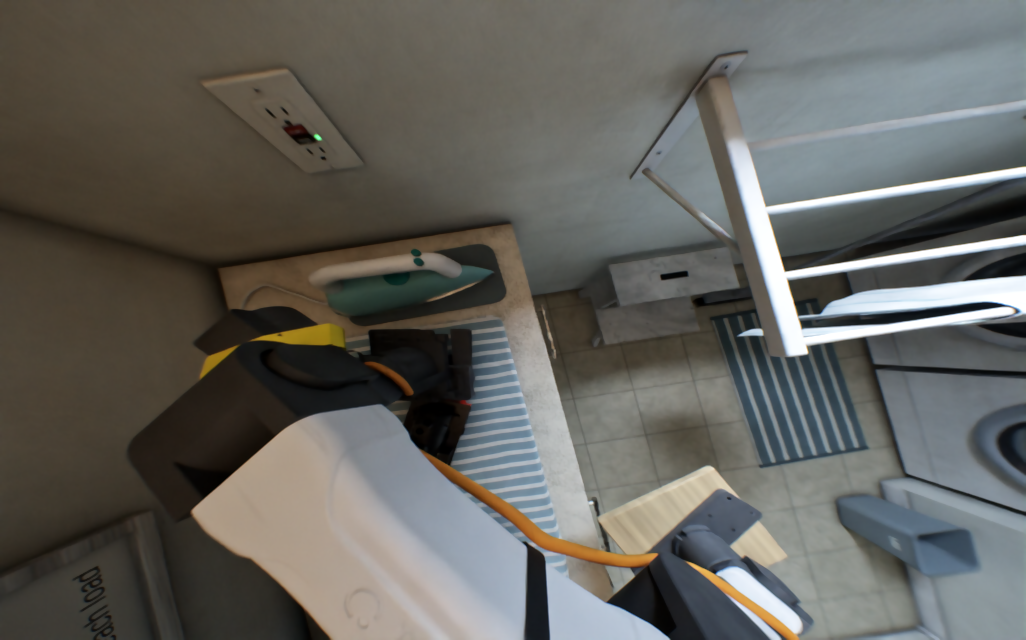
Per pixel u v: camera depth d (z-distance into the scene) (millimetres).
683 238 831
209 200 355
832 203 285
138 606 331
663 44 244
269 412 103
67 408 325
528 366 528
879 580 1395
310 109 250
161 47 193
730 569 273
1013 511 1109
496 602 88
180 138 263
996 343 999
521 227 579
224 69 212
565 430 525
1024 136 515
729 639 114
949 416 1186
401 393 226
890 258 282
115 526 324
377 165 338
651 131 351
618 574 1405
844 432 1403
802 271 283
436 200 432
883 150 488
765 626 201
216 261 524
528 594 97
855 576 1396
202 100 232
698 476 398
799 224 869
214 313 521
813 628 1393
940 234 1422
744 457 1409
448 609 83
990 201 941
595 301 1208
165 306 448
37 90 207
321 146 292
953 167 608
